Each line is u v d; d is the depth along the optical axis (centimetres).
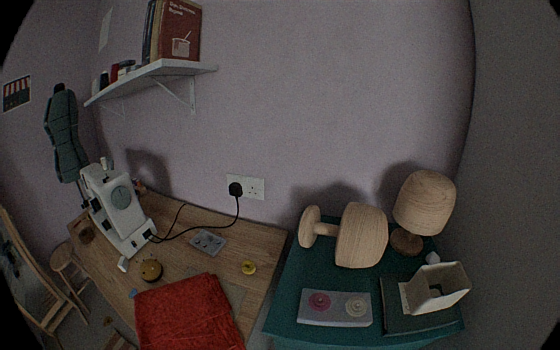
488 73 20.6
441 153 39.8
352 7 30.9
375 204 51.6
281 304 27.8
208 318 27.0
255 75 44.5
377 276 33.0
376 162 46.4
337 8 32.0
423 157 42.0
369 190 50.2
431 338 15.5
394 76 36.1
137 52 48.2
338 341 20.2
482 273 18.6
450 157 39.3
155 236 47.2
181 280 35.0
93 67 58.9
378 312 24.6
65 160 41.0
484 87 23.5
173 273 38.6
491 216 21.4
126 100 60.3
